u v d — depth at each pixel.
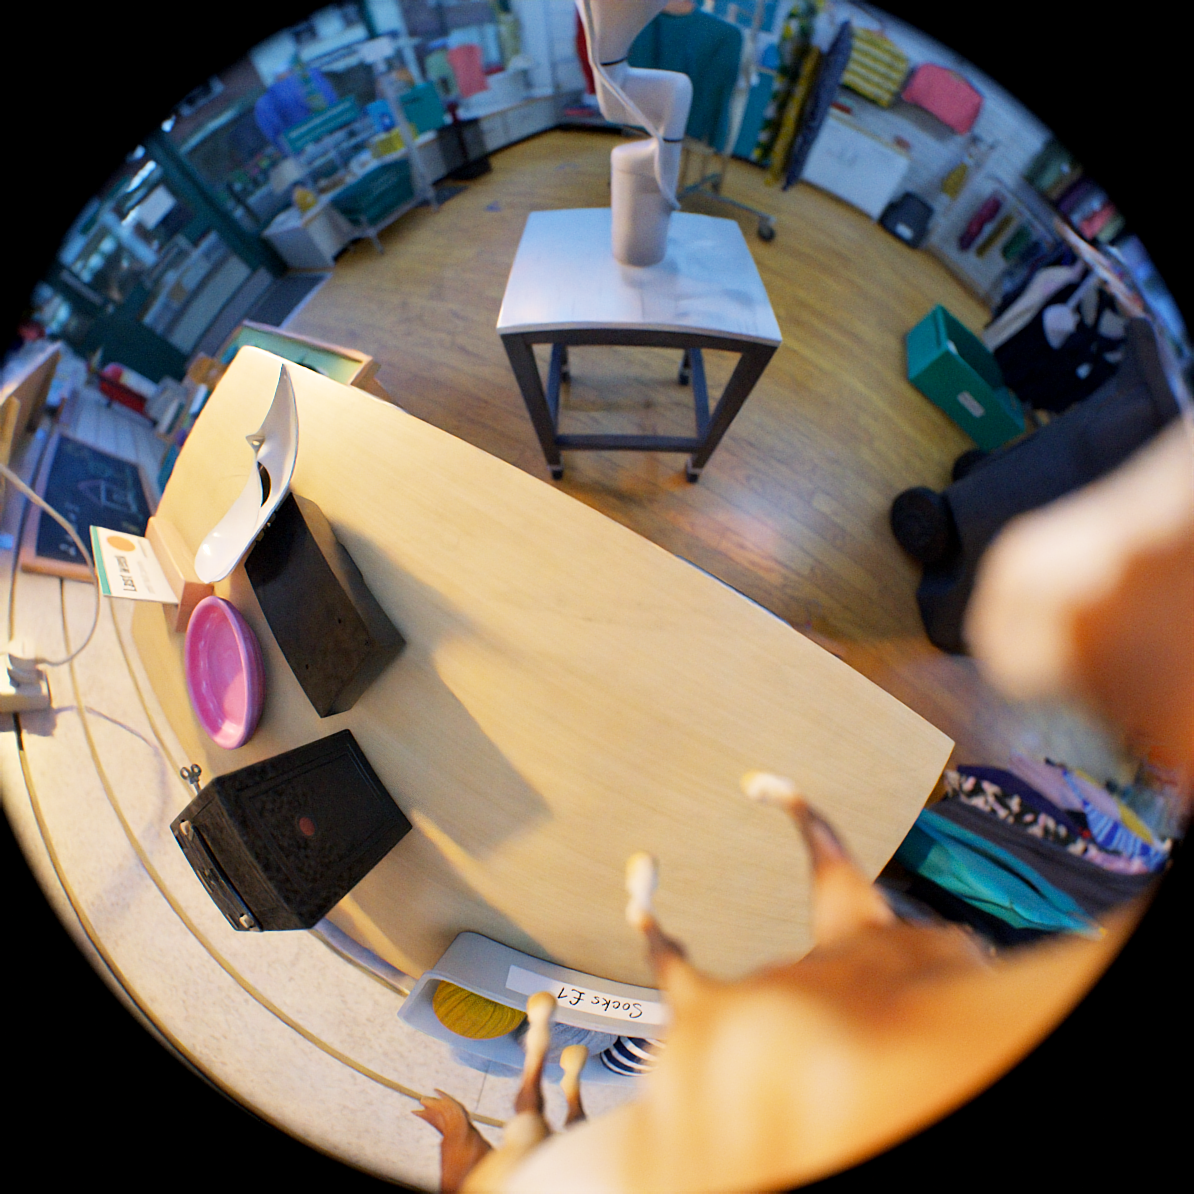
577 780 0.184
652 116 0.165
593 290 0.421
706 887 0.174
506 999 0.112
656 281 0.422
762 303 0.417
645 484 1.008
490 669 0.192
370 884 0.174
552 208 1.194
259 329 0.567
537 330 0.432
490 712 0.189
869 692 0.186
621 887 0.175
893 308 1.112
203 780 0.180
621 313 0.414
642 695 0.189
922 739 0.180
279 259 1.133
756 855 0.175
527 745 0.187
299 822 0.107
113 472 0.292
